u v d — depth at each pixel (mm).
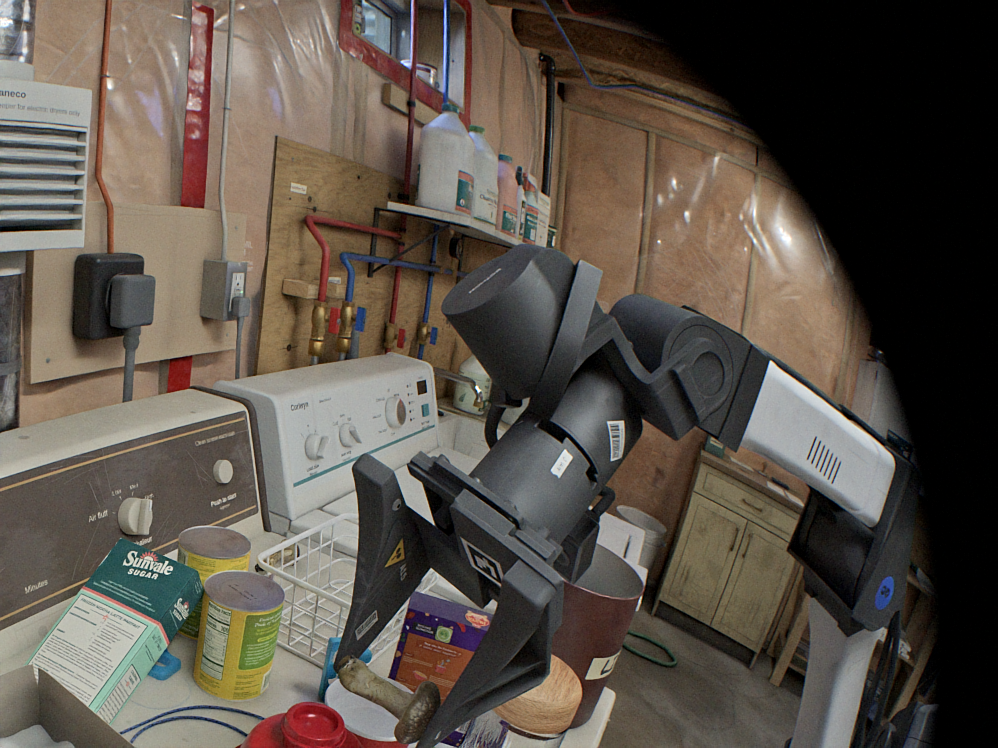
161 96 899
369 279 1540
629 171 2302
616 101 2129
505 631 288
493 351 290
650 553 2893
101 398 1104
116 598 679
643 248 2462
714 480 2404
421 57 1573
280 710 709
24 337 937
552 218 2709
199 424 912
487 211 1429
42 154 647
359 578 359
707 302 2334
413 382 1384
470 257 1980
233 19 854
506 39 1654
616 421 288
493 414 335
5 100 580
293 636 812
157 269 1036
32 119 615
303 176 1195
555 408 290
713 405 257
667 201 2240
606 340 268
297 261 1300
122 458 827
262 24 930
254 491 1015
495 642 296
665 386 259
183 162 982
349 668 372
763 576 2352
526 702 487
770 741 2101
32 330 923
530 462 298
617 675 2447
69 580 802
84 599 689
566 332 265
